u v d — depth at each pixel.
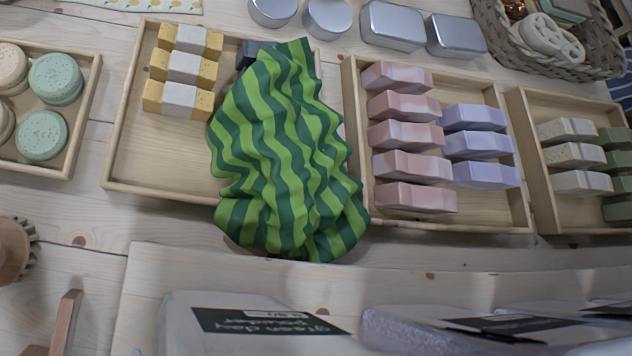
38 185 0.388
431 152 0.466
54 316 0.326
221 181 0.412
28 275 0.341
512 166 0.448
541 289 0.282
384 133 0.428
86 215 0.380
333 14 0.534
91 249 0.364
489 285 0.281
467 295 0.275
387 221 0.386
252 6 0.531
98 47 0.487
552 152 0.464
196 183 0.407
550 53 0.544
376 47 0.555
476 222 0.423
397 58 0.550
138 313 0.245
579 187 0.410
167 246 0.272
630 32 1.291
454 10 0.626
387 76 0.459
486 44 0.546
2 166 0.367
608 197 0.462
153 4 0.532
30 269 0.343
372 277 0.277
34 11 0.502
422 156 0.408
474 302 0.273
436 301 0.271
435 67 0.552
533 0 0.632
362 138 0.435
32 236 0.350
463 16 0.621
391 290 0.273
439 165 0.400
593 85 0.586
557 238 0.429
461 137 0.437
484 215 0.429
